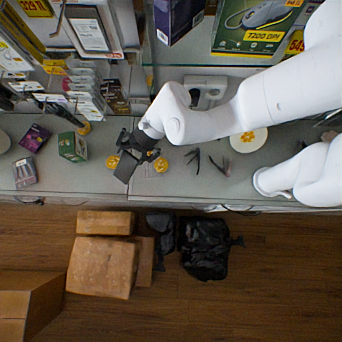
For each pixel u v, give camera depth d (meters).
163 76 0.633
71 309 1.510
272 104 0.245
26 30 0.398
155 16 0.336
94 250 1.241
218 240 1.299
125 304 1.509
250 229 1.627
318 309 1.467
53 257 1.612
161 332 1.456
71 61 0.585
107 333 1.463
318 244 1.583
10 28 0.359
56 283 1.433
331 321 1.445
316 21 0.226
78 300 1.525
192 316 1.477
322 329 1.434
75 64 0.548
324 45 0.205
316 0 0.329
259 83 0.251
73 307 1.514
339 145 0.362
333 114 0.545
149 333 1.456
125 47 0.528
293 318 1.456
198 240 1.291
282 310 1.471
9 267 1.601
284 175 0.562
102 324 1.479
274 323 1.451
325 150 0.442
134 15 0.415
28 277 1.415
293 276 1.528
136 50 0.518
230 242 1.394
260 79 0.252
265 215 1.653
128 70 0.612
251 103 0.260
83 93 0.515
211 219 1.567
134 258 1.248
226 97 0.730
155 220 1.334
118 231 1.320
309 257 1.560
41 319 1.269
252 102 0.259
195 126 0.357
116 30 0.396
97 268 1.221
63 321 1.491
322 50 0.203
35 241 1.648
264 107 0.252
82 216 1.357
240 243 1.382
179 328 1.459
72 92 0.514
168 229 1.354
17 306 1.153
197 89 0.643
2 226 1.688
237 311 1.477
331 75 0.197
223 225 1.393
